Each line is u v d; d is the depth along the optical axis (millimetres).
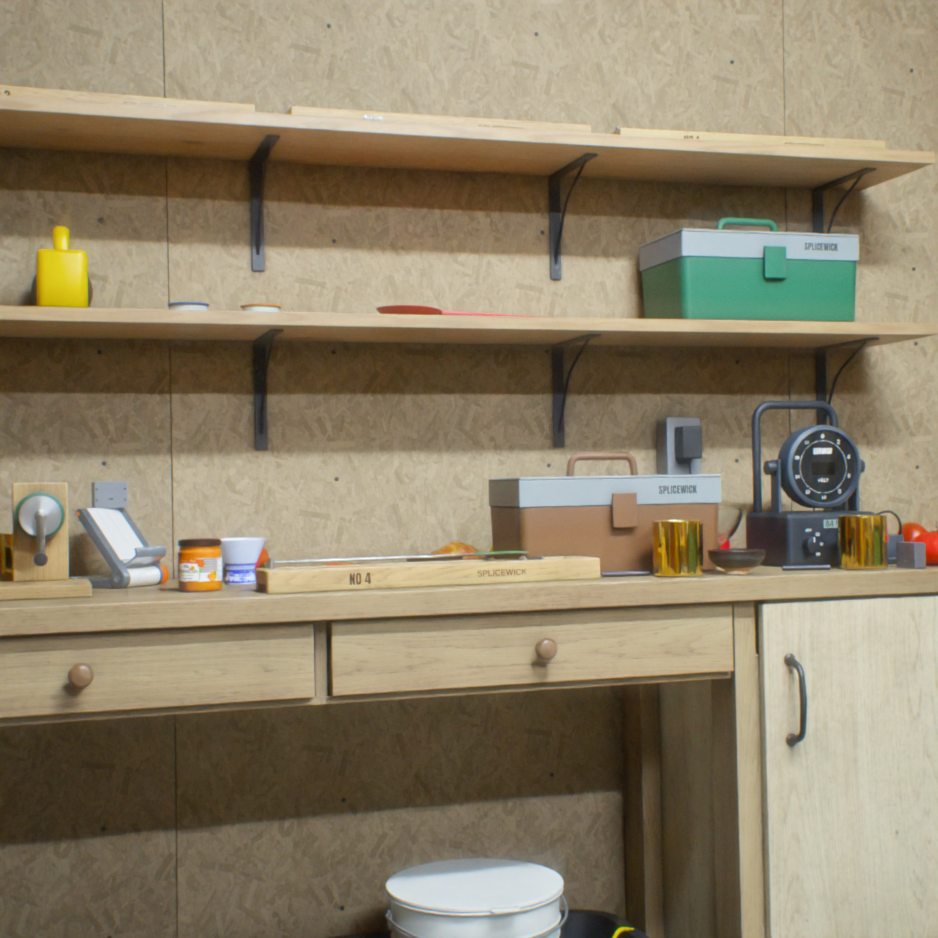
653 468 2767
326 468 2575
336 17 2596
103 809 2449
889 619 2348
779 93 2864
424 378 2633
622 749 2737
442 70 2654
